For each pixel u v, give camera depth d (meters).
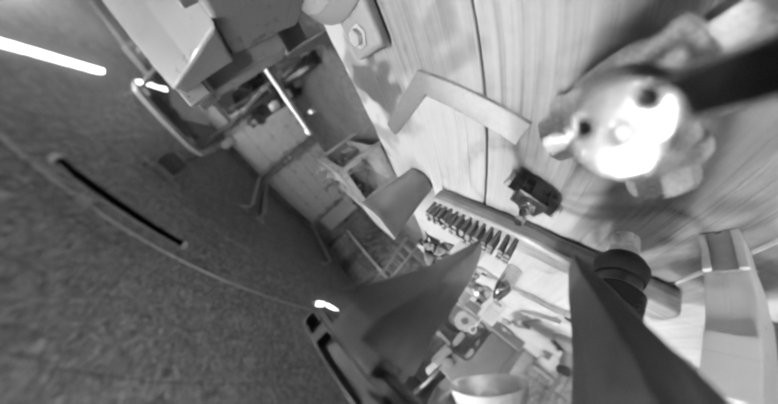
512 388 0.218
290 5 0.092
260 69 0.176
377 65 0.147
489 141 0.122
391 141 0.245
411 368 0.059
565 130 0.050
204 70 0.090
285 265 2.775
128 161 0.821
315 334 0.064
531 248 0.130
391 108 0.186
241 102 1.549
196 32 0.058
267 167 4.705
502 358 0.471
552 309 0.181
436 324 0.065
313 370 1.355
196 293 0.938
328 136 3.741
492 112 0.098
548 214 0.098
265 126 4.197
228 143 1.659
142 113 1.183
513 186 0.110
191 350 0.604
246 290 1.520
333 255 6.437
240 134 3.819
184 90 0.089
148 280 0.619
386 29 0.106
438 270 0.064
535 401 0.293
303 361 1.367
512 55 0.066
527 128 0.086
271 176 4.930
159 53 0.056
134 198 0.779
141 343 0.373
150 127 1.275
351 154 2.075
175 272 0.866
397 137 0.225
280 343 1.340
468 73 0.094
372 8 0.090
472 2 0.060
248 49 0.138
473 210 0.180
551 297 0.179
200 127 1.817
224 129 1.616
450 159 0.176
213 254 1.416
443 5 0.068
